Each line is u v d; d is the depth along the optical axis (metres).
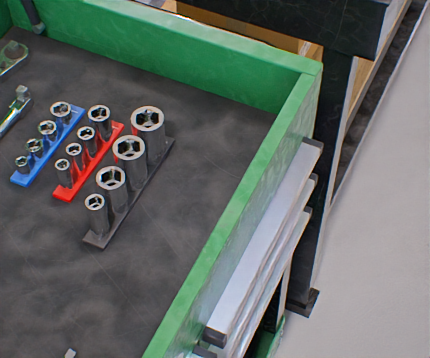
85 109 1.159
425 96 2.367
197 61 1.145
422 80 2.407
